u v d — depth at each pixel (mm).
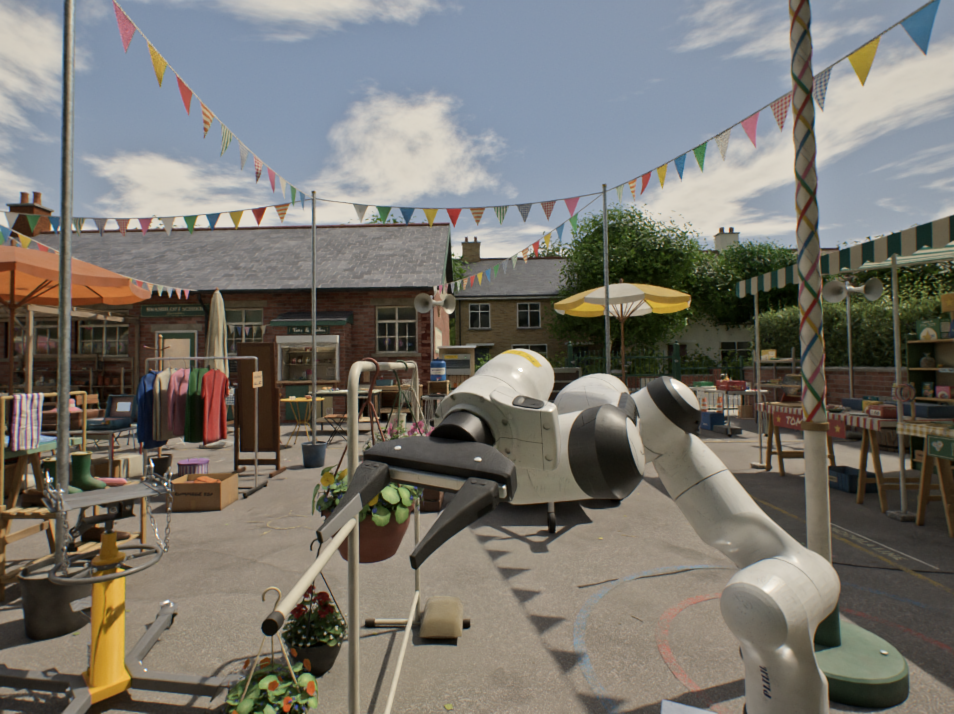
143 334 11494
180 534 3588
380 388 10734
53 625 2211
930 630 2197
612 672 1925
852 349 8414
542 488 537
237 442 5600
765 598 698
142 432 4623
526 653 2058
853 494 4447
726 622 738
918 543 3240
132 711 1738
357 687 1091
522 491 552
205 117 3636
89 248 13869
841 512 3923
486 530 3596
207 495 4172
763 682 748
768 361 9277
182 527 3746
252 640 2181
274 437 5622
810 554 799
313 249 6062
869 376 7547
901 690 1732
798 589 720
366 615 2389
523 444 469
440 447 441
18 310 9623
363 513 1151
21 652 2110
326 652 1909
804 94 2005
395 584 2724
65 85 2384
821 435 1952
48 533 3169
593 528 3612
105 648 1742
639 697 1779
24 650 2125
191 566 3005
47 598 2197
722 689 1817
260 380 4875
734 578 754
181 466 5475
